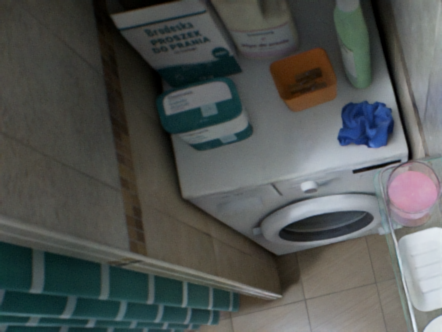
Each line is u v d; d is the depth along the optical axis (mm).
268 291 1638
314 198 1234
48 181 644
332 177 1117
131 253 803
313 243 1601
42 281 696
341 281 1858
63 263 744
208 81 962
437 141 743
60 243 662
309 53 1037
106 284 841
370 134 1036
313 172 1062
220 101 955
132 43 921
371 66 1045
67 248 690
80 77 786
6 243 644
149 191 926
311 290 1847
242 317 1820
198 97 956
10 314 715
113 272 866
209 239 1184
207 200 1077
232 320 1817
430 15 601
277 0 970
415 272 638
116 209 792
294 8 1134
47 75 699
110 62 903
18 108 621
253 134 1068
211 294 1287
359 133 1036
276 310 1829
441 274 636
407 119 1050
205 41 968
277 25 1000
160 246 914
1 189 560
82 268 785
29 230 593
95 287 811
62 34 765
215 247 1213
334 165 1060
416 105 876
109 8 866
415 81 825
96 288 814
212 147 1046
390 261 1880
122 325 1074
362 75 1039
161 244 920
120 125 878
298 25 1125
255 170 1051
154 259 876
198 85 961
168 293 1055
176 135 1062
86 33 841
